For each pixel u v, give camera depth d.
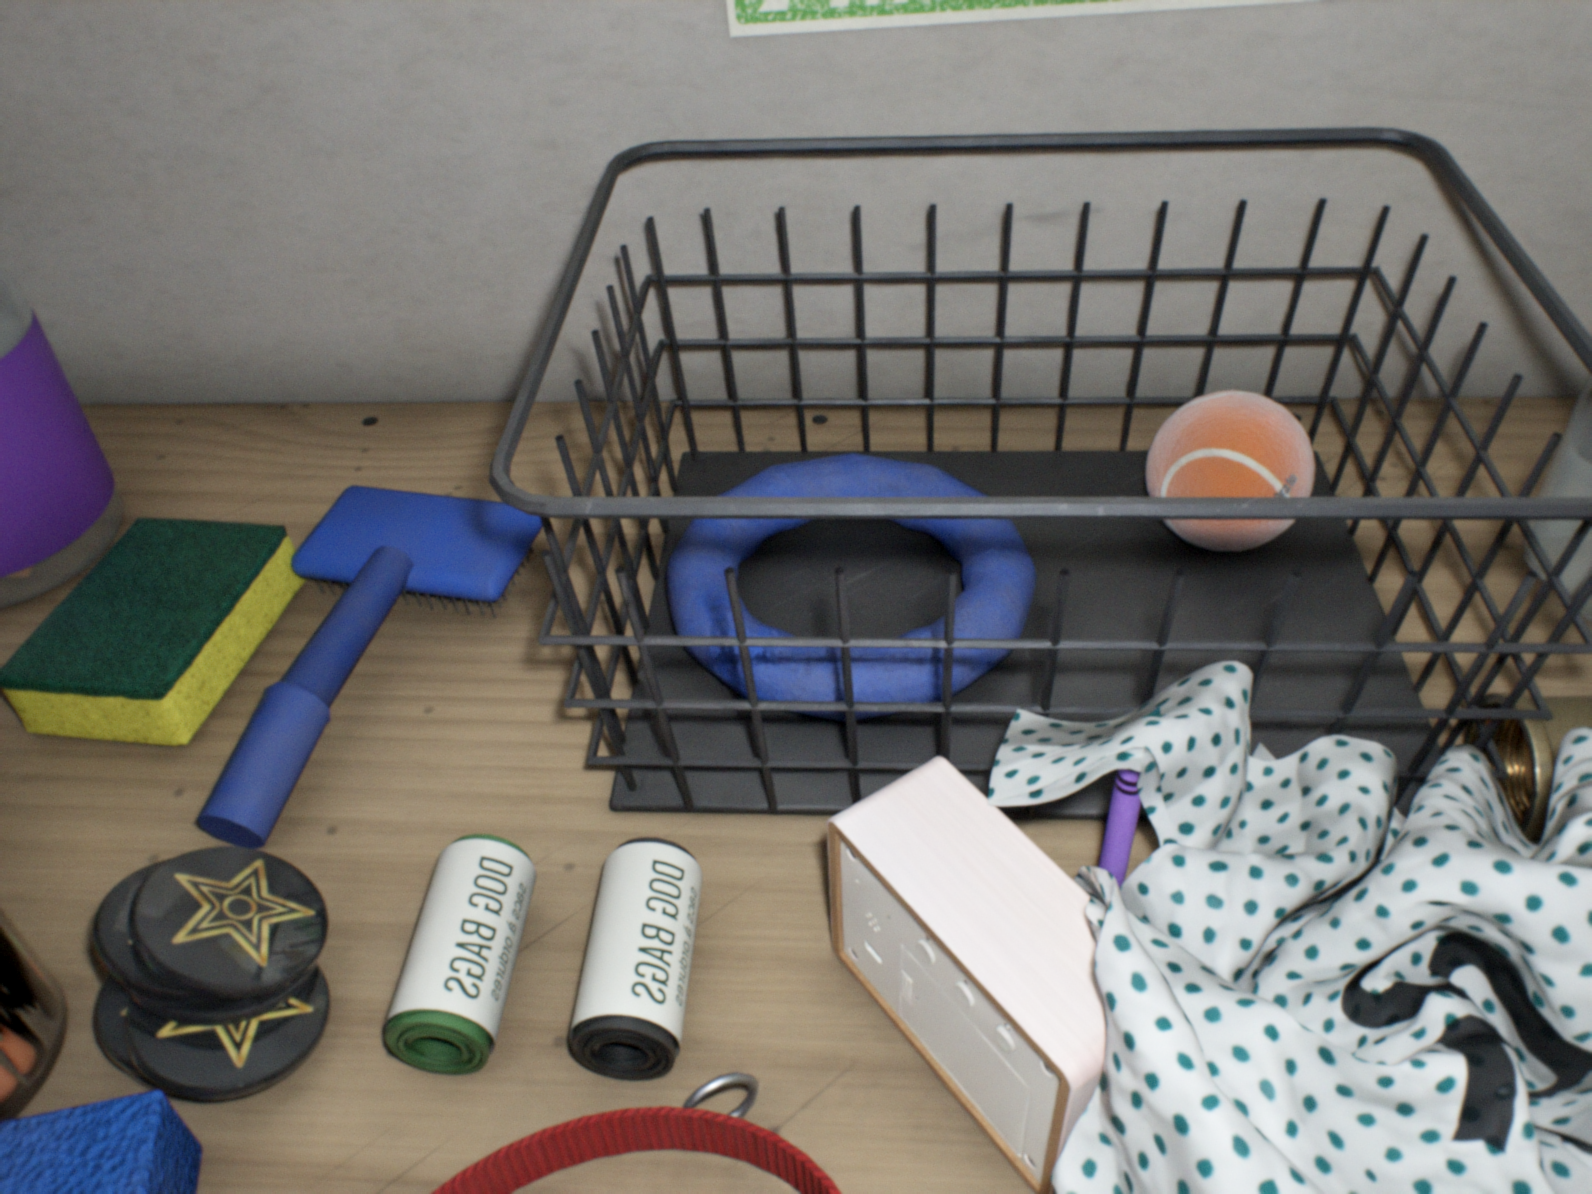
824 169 0.575
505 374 0.656
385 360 0.655
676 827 0.455
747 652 0.393
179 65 0.560
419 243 0.610
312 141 0.579
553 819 0.460
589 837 0.453
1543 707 0.397
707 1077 0.385
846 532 0.565
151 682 0.472
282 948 0.390
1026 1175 0.354
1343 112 0.545
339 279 0.625
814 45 0.539
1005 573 0.499
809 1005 0.401
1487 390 0.630
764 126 0.563
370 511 0.560
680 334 0.635
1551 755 0.404
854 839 0.360
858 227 0.544
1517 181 0.561
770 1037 0.394
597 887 0.437
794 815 0.457
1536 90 0.535
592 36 0.542
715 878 0.438
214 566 0.522
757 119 0.561
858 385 0.649
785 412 0.646
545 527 0.404
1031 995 0.322
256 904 0.398
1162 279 0.601
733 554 0.527
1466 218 0.573
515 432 0.378
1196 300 0.607
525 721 0.496
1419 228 0.577
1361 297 0.601
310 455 0.636
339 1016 0.405
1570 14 0.515
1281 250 0.588
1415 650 0.376
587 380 0.656
